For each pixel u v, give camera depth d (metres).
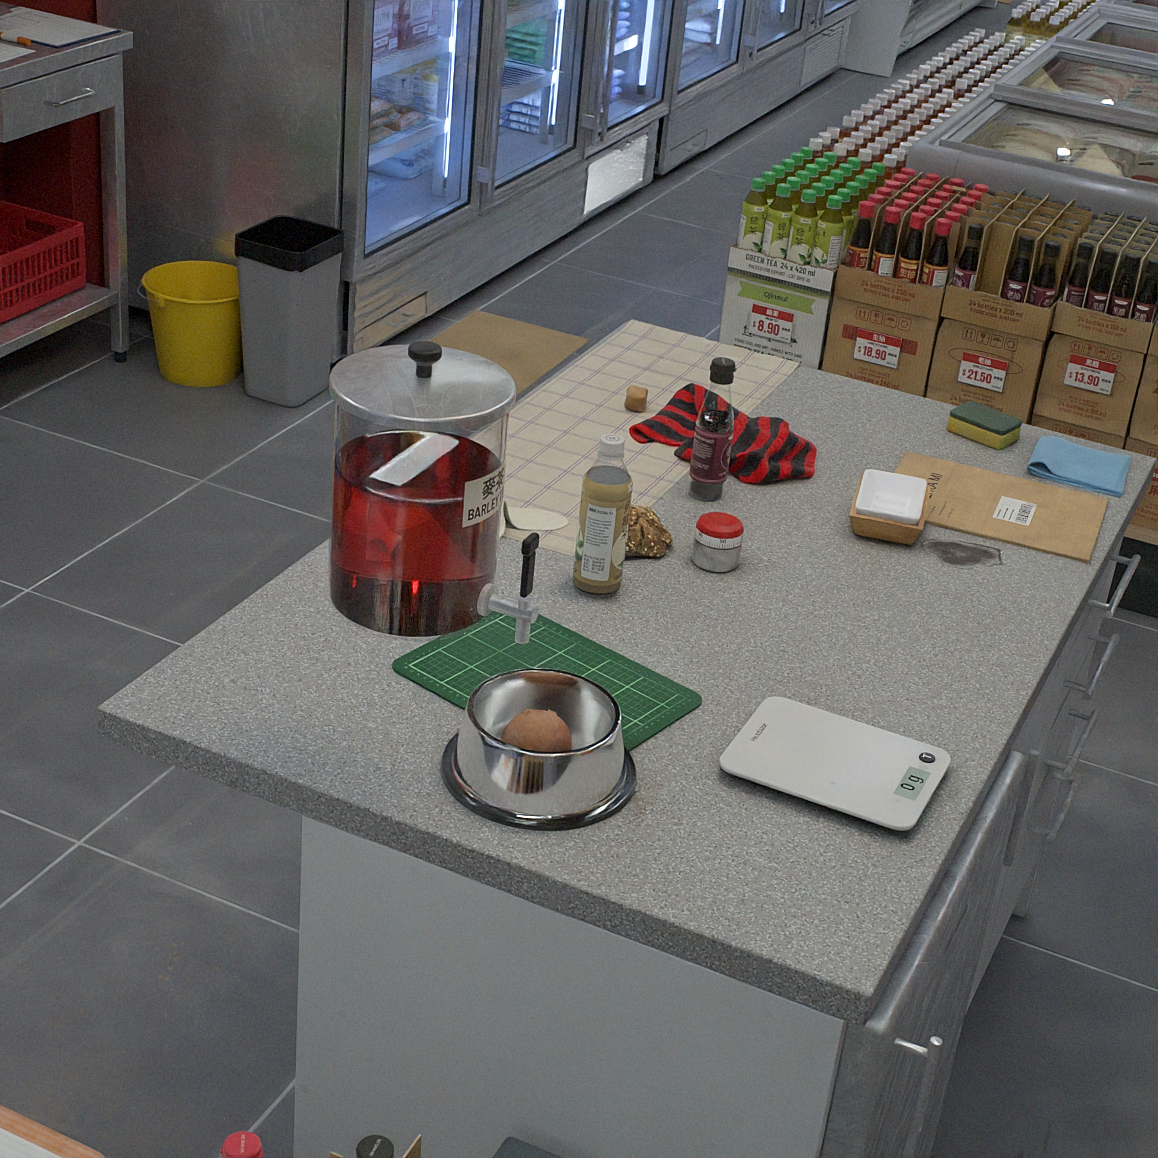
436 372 1.930
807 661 2.308
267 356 4.829
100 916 3.126
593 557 2.364
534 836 1.959
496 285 5.758
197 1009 2.959
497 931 1.966
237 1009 2.967
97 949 3.056
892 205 4.301
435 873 1.971
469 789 2.002
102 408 4.777
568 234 6.214
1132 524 4.280
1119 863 3.505
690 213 6.510
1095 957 3.264
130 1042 2.885
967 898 2.104
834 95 8.021
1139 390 4.148
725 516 2.483
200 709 2.103
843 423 2.927
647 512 2.541
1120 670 4.110
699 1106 1.944
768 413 2.935
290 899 3.206
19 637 3.831
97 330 5.195
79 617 3.916
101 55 4.561
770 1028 1.861
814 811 2.041
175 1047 2.884
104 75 4.586
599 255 6.068
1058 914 3.358
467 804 1.989
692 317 5.676
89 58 4.524
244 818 3.386
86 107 4.559
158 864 3.254
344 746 2.067
